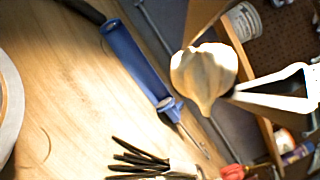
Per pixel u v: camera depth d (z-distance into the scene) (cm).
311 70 7.6
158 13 43.9
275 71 49.9
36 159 7.4
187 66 9.4
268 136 49.7
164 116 34.9
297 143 66.9
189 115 54.8
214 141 67.9
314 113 5.8
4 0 6.6
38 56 10.8
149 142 24.1
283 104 7.1
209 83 9.2
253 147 70.2
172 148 30.3
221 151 71.0
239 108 59.7
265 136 57.4
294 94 54.1
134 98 26.6
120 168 15.1
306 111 5.9
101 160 13.7
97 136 14.9
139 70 31.1
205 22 6.3
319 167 80.0
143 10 41.8
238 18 31.9
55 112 11.0
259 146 70.0
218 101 58.3
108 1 33.5
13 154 5.8
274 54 47.2
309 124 6.2
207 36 47.4
